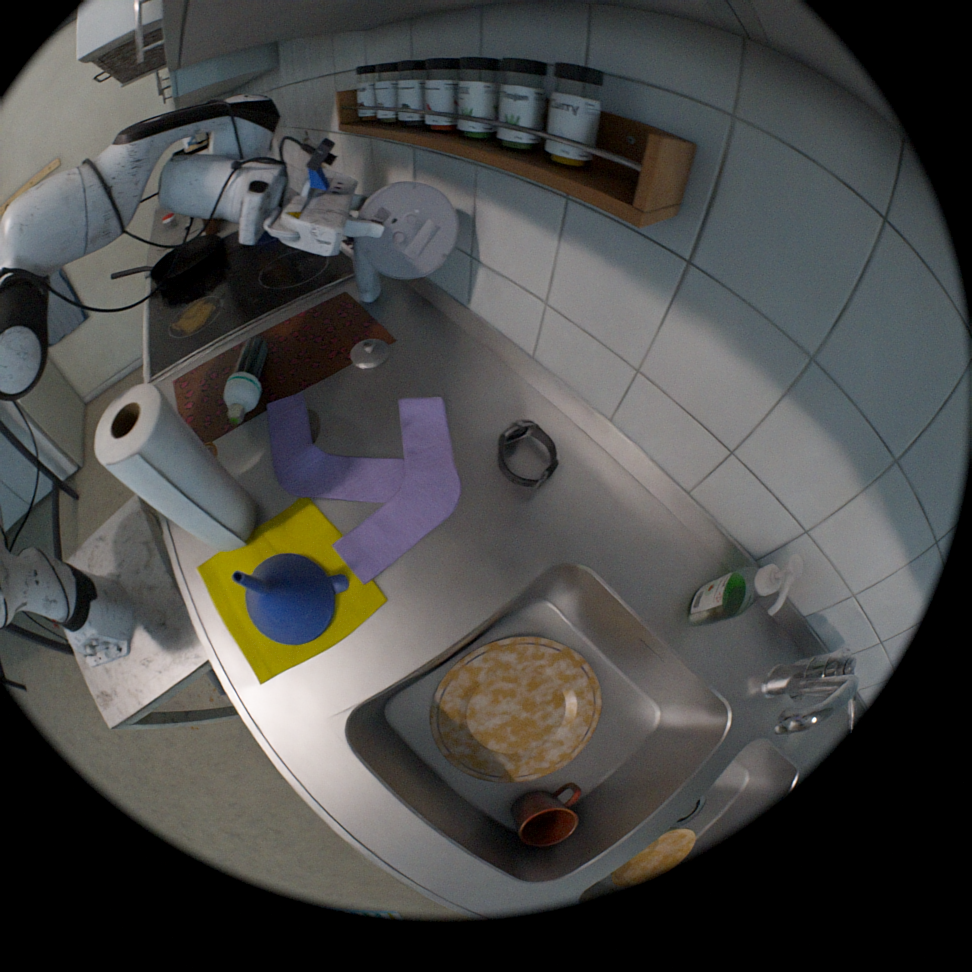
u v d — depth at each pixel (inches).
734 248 8.74
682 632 12.15
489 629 18.71
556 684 15.88
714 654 10.91
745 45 3.84
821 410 7.72
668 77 6.91
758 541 11.81
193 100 36.35
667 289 11.93
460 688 15.80
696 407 13.05
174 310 28.44
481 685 16.16
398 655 12.54
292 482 17.74
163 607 16.05
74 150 30.46
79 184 6.82
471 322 24.32
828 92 2.50
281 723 9.73
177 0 2.66
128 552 18.02
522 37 9.72
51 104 17.70
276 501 17.09
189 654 14.37
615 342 15.49
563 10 7.55
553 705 14.95
